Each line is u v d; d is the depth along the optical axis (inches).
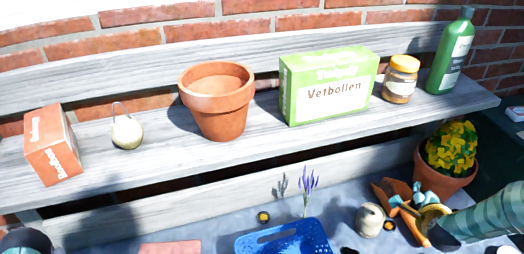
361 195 34.33
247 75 20.65
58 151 16.36
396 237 30.14
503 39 34.72
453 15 29.36
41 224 24.31
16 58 17.68
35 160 15.65
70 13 18.47
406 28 27.10
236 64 21.03
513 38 35.33
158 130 21.86
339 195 34.19
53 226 24.02
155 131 21.75
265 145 21.08
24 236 11.77
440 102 26.81
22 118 20.35
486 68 37.21
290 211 32.15
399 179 36.57
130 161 19.21
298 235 27.40
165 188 30.28
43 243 12.34
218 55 22.37
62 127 17.10
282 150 21.25
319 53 22.15
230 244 28.77
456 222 14.66
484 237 13.29
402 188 33.65
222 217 31.16
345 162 33.30
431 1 27.28
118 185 17.93
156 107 24.31
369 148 33.79
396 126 24.32
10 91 17.95
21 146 19.67
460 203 33.87
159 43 21.10
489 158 39.10
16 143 19.88
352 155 32.94
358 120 23.98
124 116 19.35
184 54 21.37
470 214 13.79
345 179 35.50
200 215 30.12
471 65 35.68
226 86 22.07
